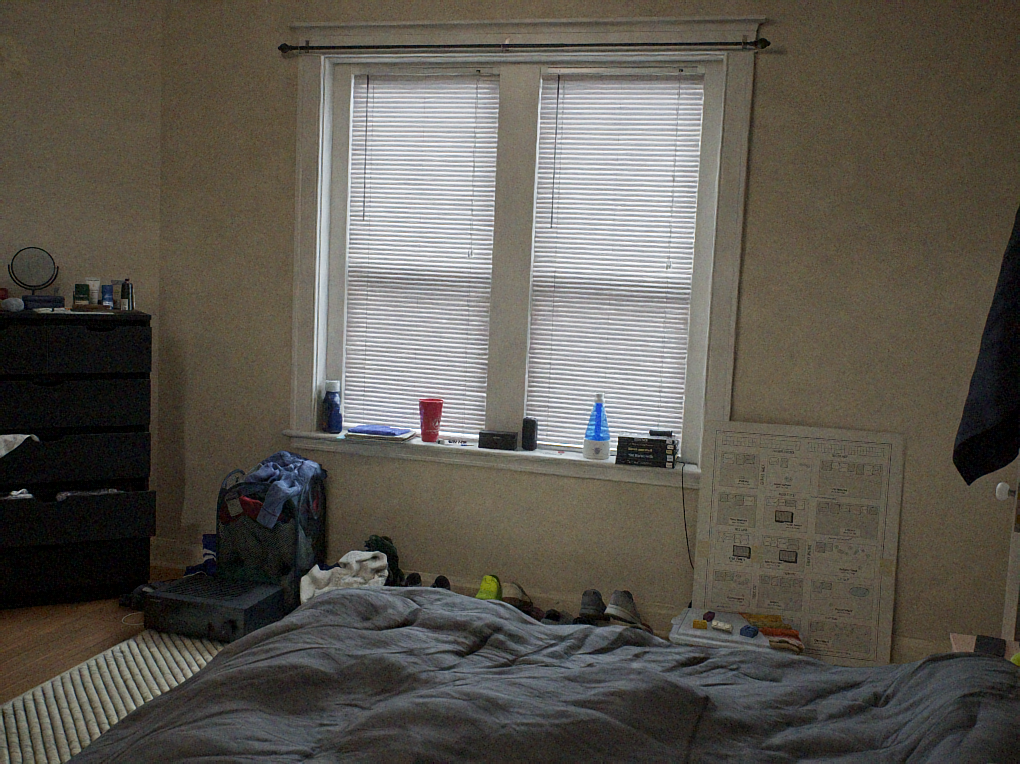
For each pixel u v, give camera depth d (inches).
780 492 167.94
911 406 163.03
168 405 199.07
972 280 159.06
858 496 165.48
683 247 174.30
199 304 195.33
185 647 161.60
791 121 164.07
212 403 196.45
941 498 163.04
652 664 98.56
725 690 92.18
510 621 104.26
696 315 174.17
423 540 187.33
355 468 189.68
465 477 184.09
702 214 172.44
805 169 164.15
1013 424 121.93
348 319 192.03
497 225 182.04
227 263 192.99
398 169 186.62
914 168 159.86
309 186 186.38
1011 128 155.76
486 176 182.38
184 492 199.82
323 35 182.86
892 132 160.25
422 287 187.48
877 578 165.40
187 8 190.57
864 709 88.46
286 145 187.69
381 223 188.61
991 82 155.93
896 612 166.39
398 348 189.64
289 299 190.24
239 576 177.05
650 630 171.77
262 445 194.39
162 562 201.27
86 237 190.46
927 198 159.74
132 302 179.70
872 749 81.93
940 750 74.88
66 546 174.62
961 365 160.54
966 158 157.77
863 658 165.00
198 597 165.44
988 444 123.67
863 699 90.47
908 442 163.62
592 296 179.32
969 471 124.90
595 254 178.39
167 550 200.98
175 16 191.37
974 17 155.77
